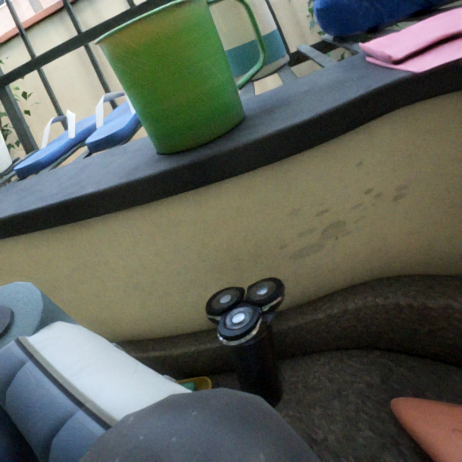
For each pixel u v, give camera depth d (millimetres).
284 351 281
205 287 331
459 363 221
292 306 297
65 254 384
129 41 306
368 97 214
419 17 327
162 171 304
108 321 392
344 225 257
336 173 252
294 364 270
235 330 217
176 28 293
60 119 715
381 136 224
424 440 188
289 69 433
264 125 280
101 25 703
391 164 224
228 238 308
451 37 208
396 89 201
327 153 252
